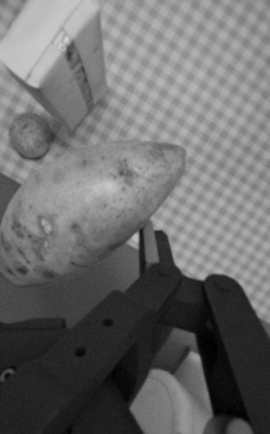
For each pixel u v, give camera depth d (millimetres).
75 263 98
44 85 230
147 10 394
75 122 386
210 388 66
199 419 270
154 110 424
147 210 92
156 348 76
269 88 427
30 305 482
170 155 92
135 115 424
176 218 463
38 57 216
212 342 78
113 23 395
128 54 405
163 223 464
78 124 421
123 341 52
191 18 400
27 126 385
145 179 87
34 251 95
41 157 429
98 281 480
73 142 427
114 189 83
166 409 277
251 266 491
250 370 51
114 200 84
